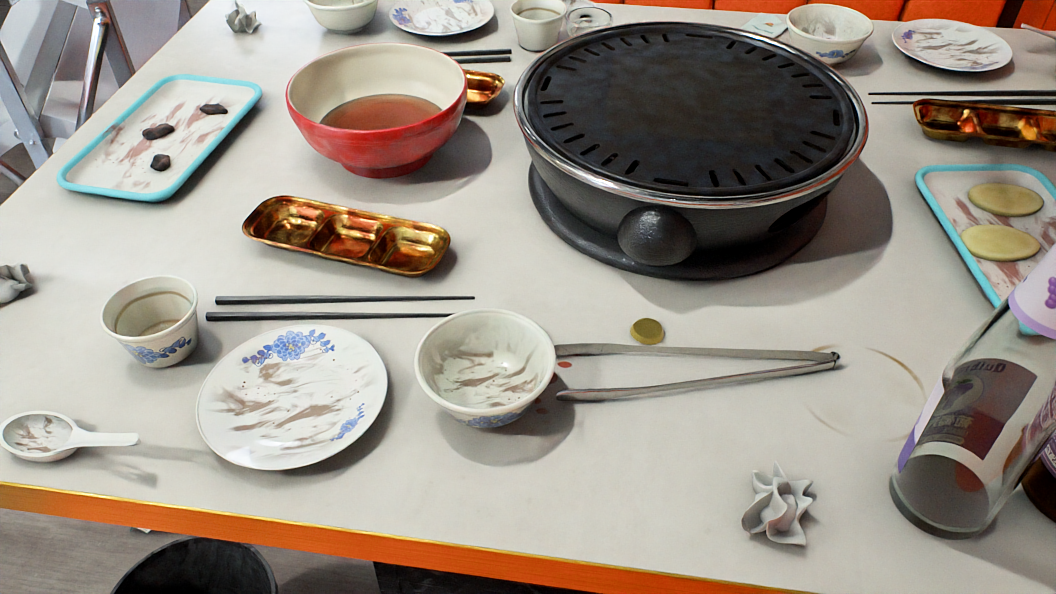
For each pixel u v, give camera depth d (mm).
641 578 569
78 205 868
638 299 761
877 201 870
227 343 721
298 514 596
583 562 569
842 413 663
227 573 1192
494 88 1026
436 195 879
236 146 950
